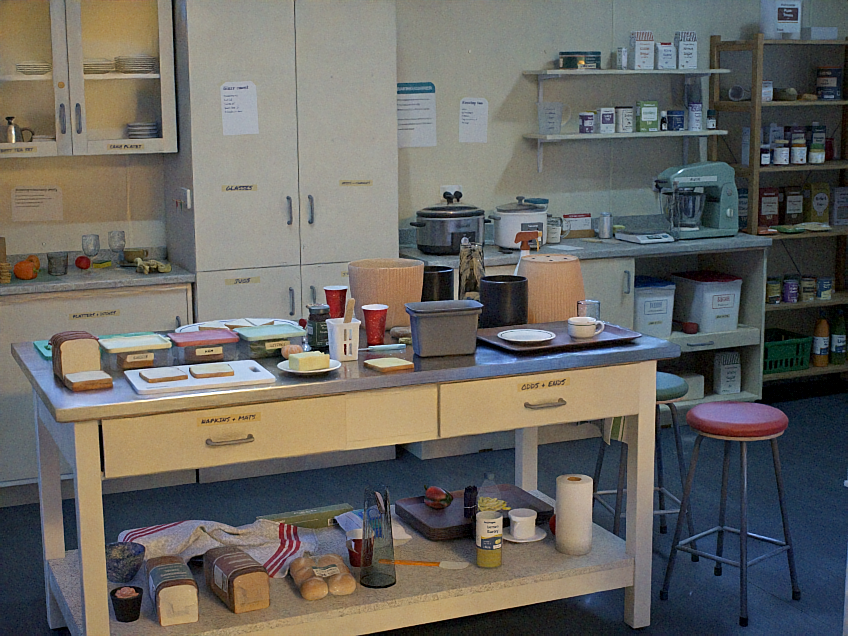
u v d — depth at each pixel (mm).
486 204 6514
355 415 3657
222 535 4196
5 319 5236
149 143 5486
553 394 3872
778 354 6933
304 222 5616
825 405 6929
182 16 5343
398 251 5806
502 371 3756
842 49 7209
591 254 6095
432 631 4170
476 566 4048
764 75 7035
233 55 5383
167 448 3441
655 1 6704
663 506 4997
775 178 7169
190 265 5544
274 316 5630
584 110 6644
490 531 3991
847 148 7265
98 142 5405
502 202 6547
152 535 4140
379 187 5723
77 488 3387
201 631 3589
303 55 5498
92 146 5398
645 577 4129
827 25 7144
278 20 5433
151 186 5858
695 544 4735
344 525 4344
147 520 5230
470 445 6109
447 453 6069
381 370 3654
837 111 7261
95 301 5364
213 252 5482
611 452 6112
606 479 5709
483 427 3798
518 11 6416
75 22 5294
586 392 3915
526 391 3835
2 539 5023
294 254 5621
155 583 3647
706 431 4194
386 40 5629
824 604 4347
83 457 3376
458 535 4262
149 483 5628
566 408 3897
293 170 5560
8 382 5279
